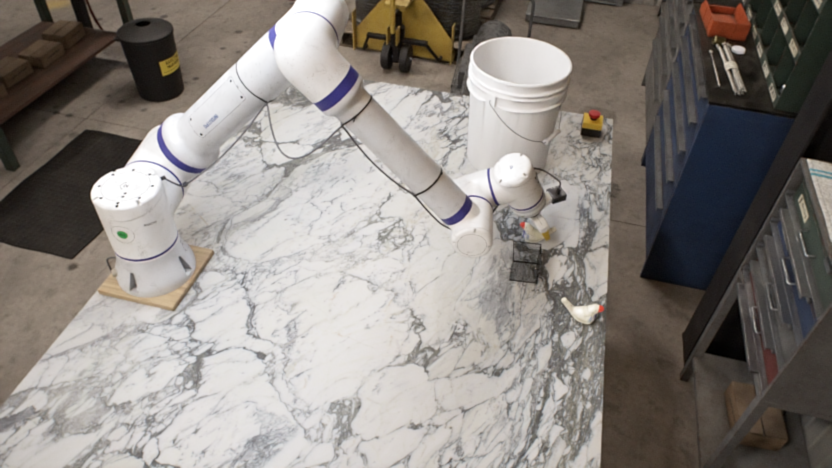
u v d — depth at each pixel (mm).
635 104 3913
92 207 3005
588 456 1324
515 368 1480
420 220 1850
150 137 1567
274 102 2291
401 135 1342
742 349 2441
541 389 1441
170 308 1558
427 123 2228
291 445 1316
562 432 1363
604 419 2285
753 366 1718
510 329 1565
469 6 4074
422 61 4210
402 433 1347
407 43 3952
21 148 3342
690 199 2474
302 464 1287
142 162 1524
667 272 2757
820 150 1816
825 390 1560
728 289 2081
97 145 3371
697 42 2576
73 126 3508
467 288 1660
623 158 3484
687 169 2388
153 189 1444
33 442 1296
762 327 1686
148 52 3486
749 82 2297
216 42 4301
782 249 1761
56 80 3450
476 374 1464
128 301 1582
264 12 4677
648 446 2212
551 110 1855
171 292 1588
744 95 2225
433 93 2379
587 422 1383
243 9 4702
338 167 2021
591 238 1821
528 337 1549
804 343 1473
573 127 2246
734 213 2465
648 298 2727
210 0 4800
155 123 3559
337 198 1908
